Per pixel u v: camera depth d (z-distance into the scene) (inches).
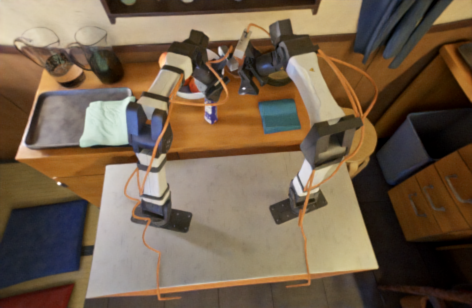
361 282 64.20
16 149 73.14
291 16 44.22
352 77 58.66
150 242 36.46
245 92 34.65
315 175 29.03
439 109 70.25
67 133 42.17
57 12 40.91
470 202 49.07
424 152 59.38
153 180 30.02
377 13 44.66
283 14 43.77
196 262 35.40
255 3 36.96
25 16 41.54
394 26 45.12
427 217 58.26
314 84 24.99
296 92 47.07
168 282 34.35
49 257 64.16
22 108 58.96
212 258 35.63
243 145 42.98
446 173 52.78
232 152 45.01
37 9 40.61
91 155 41.70
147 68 49.16
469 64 49.01
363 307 62.06
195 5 36.65
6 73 50.58
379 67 56.67
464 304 48.16
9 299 61.58
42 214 68.46
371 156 78.88
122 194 39.40
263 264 35.38
